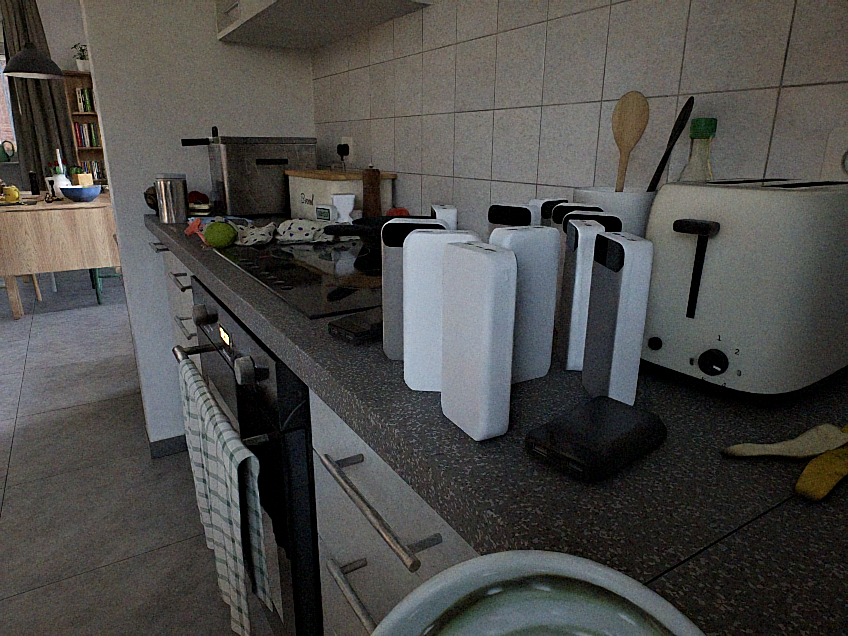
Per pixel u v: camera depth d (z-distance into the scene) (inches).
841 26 26.35
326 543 31.69
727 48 30.89
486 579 5.43
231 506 31.84
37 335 136.39
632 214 32.12
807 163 28.41
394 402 20.13
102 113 69.17
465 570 5.44
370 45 64.56
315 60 78.38
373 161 68.23
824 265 18.63
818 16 27.06
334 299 32.63
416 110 58.41
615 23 36.66
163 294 78.29
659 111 34.94
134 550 64.47
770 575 12.10
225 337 38.80
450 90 52.91
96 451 85.16
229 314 37.03
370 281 36.91
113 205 74.58
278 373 29.23
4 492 75.07
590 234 21.15
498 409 17.10
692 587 11.75
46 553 63.90
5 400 101.82
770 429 18.38
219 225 48.63
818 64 27.36
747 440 17.68
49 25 220.34
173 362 81.37
